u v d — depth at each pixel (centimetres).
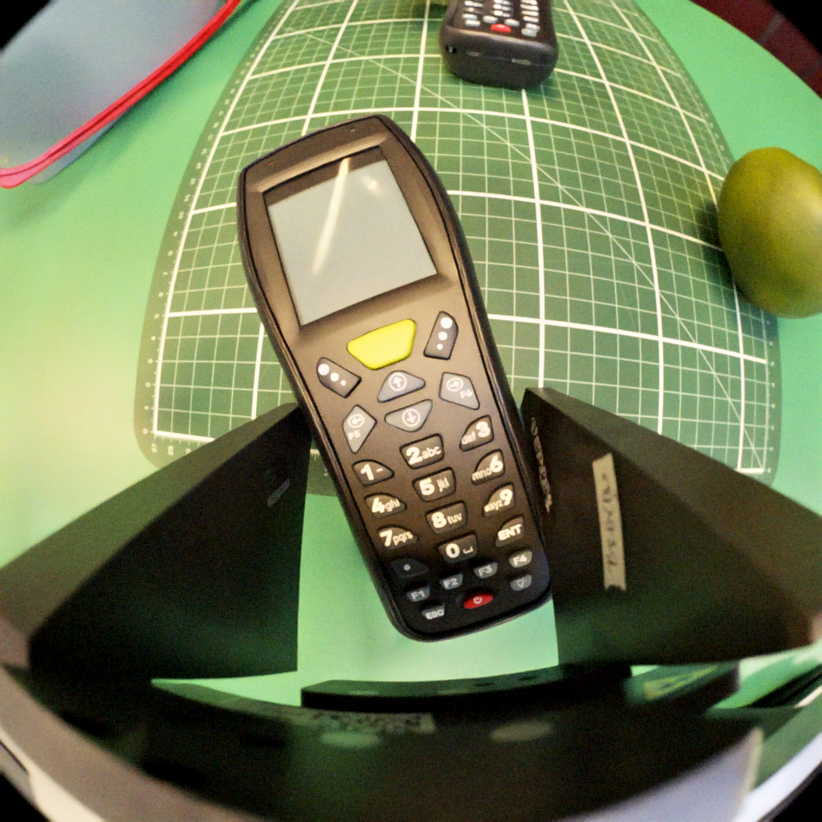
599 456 5.7
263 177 9.6
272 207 9.9
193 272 13.4
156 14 8.7
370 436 9.5
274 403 13.0
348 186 9.7
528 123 12.6
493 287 12.6
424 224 9.4
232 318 13.2
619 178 12.2
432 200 9.3
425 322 9.4
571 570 6.9
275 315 9.6
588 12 12.4
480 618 9.3
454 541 9.2
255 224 9.6
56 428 14.4
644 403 12.1
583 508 6.4
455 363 9.3
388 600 9.4
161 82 14.8
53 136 11.2
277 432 8.4
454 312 9.3
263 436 7.6
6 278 15.6
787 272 7.3
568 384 12.3
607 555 5.2
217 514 5.4
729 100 11.8
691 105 11.9
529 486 9.1
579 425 6.6
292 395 13.0
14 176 9.4
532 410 9.8
